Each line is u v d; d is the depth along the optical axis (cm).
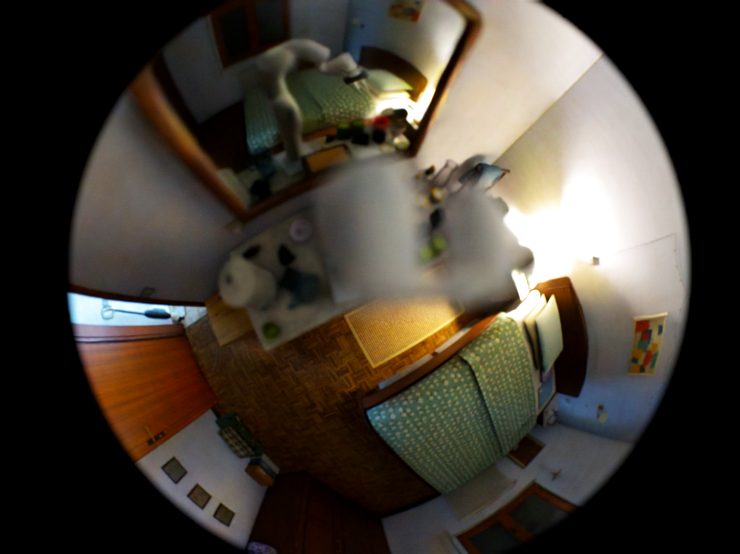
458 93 42.8
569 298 100.7
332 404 137.2
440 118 56.4
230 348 128.6
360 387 145.1
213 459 50.2
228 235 60.2
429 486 84.0
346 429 133.2
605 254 60.5
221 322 87.0
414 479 125.1
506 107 53.7
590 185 55.8
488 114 58.8
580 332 91.4
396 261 15.2
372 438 134.7
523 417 102.8
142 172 11.3
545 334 104.4
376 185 16.0
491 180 119.5
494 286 15.0
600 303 70.9
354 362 149.0
